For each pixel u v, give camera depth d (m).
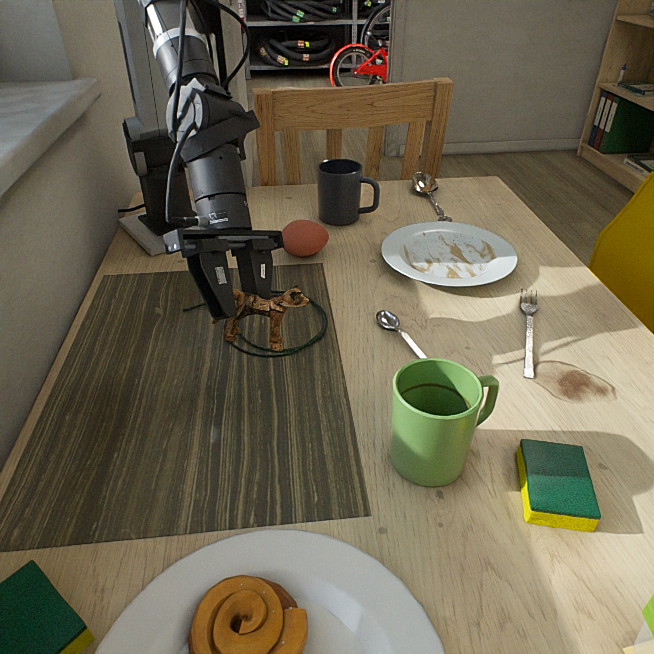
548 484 0.475
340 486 0.501
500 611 0.409
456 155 3.452
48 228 0.695
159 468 0.519
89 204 0.852
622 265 1.069
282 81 5.200
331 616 0.401
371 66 4.543
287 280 0.799
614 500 0.489
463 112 3.326
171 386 0.613
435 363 0.505
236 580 0.389
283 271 0.821
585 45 3.172
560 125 3.442
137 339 0.684
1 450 0.548
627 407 0.585
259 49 5.175
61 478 0.509
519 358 0.652
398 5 2.933
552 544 0.454
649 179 0.991
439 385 0.519
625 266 1.063
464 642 0.391
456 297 0.762
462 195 1.059
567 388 0.608
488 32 3.073
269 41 5.107
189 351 0.664
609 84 3.147
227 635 0.358
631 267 1.050
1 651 0.366
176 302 0.752
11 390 0.575
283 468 0.518
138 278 0.805
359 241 0.902
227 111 0.581
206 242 0.549
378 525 0.469
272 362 0.646
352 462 0.524
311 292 0.773
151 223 0.921
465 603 0.414
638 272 1.036
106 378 0.624
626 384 0.614
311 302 0.747
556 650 0.387
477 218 0.973
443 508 0.482
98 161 0.910
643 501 0.488
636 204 1.022
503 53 3.148
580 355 0.657
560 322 0.713
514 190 2.979
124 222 0.934
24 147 0.578
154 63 0.759
